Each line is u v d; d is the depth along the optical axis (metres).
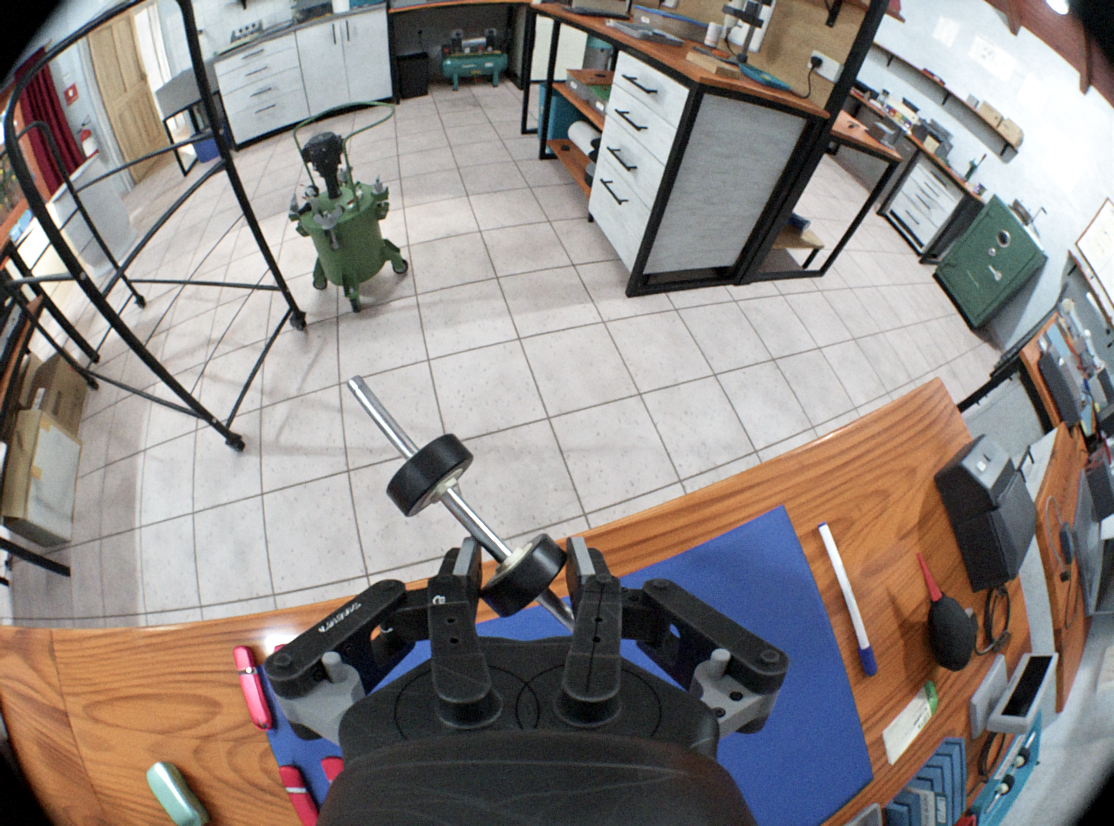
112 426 0.940
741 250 1.504
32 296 0.885
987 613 0.259
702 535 0.289
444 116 2.132
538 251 1.526
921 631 0.258
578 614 0.103
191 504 0.905
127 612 0.675
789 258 1.773
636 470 1.152
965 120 1.443
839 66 0.693
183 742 0.144
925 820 0.125
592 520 1.071
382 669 0.102
